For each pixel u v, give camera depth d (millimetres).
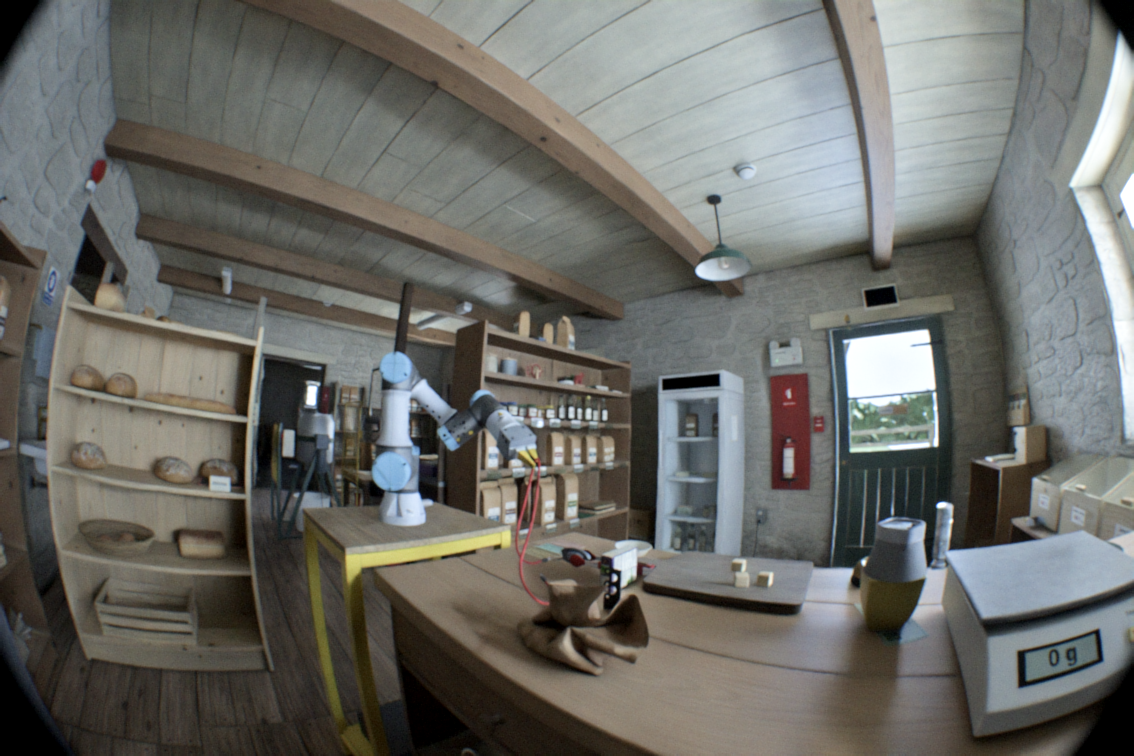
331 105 1442
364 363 6018
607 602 544
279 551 2405
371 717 547
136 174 1350
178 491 915
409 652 555
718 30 1094
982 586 204
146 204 1709
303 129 1561
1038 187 807
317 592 806
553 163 2074
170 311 3561
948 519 841
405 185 2229
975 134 1074
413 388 940
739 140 1742
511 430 811
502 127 1768
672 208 2406
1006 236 1358
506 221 2739
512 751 361
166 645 652
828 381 2827
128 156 1004
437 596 547
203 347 1278
